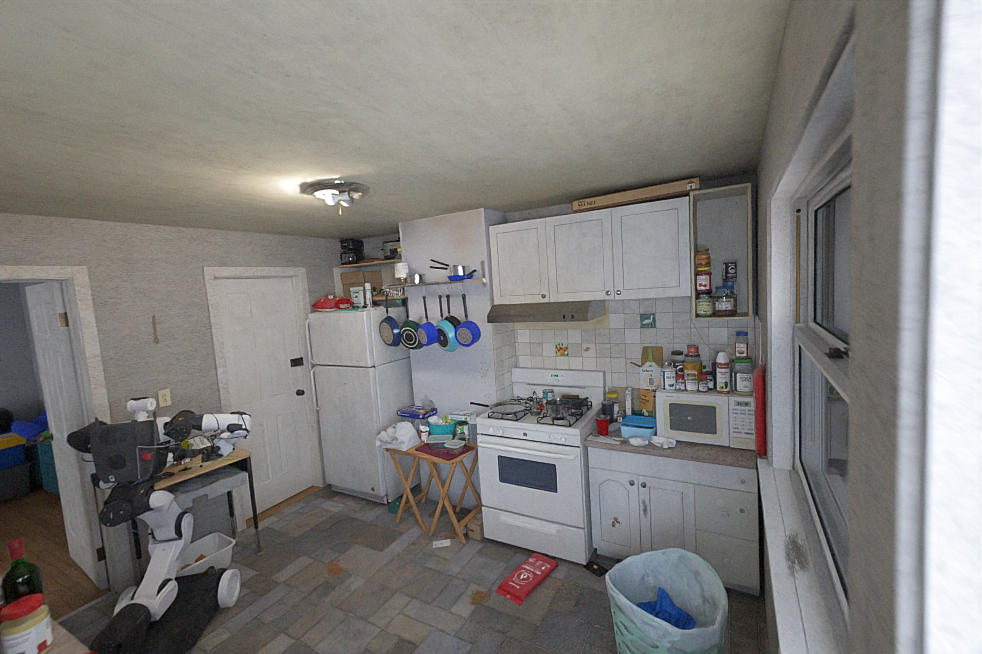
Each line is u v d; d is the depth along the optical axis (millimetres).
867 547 368
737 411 2388
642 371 3006
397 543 3141
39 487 4671
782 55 1109
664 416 2585
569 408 2726
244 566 3006
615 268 2774
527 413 3039
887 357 308
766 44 1128
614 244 2759
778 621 886
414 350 3648
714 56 1168
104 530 2807
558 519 2773
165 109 1264
